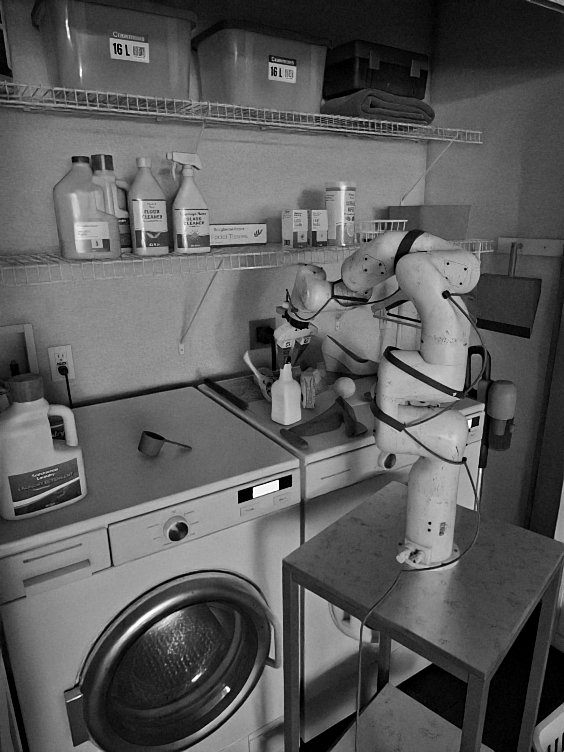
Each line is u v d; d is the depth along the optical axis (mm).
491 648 836
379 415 968
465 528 1156
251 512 1245
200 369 1969
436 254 937
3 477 1006
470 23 2020
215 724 1297
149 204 1392
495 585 978
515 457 2170
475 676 806
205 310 1923
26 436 1004
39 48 1461
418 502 1010
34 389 1013
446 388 932
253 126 1841
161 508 1126
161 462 1277
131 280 1753
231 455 1310
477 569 1023
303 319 1275
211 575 1211
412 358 948
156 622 1145
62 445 1088
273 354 2017
